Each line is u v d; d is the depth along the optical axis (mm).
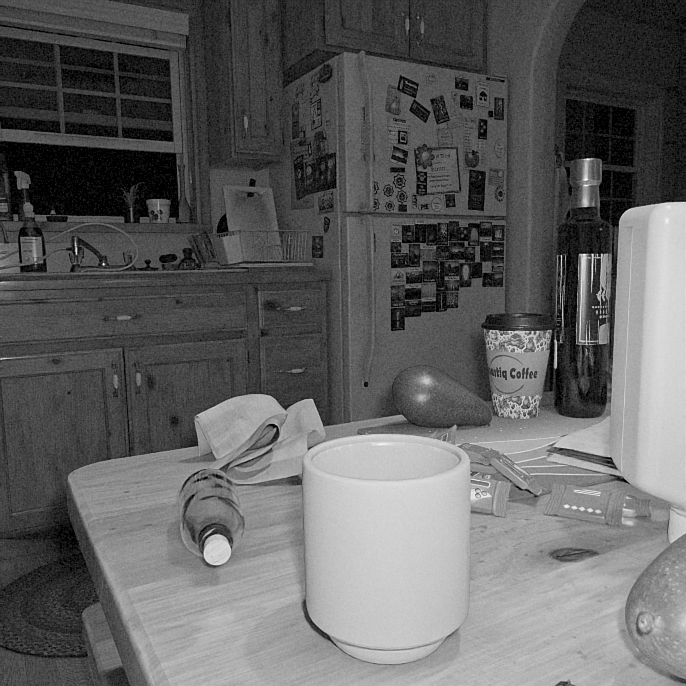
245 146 2563
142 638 318
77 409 2074
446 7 2621
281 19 2604
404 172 2435
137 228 2664
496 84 2618
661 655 251
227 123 2576
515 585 362
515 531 435
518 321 711
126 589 365
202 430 592
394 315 2479
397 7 2499
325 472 281
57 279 1997
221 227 2807
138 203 2825
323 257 2524
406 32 2498
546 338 722
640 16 4017
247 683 281
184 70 2794
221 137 2650
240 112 2539
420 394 668
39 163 2620
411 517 269
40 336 1992
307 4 2401
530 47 2549
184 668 292
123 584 371
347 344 2409
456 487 280
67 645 1592
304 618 332
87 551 461
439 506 274
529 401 731
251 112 2570
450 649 303
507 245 2743
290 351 2417
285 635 317
